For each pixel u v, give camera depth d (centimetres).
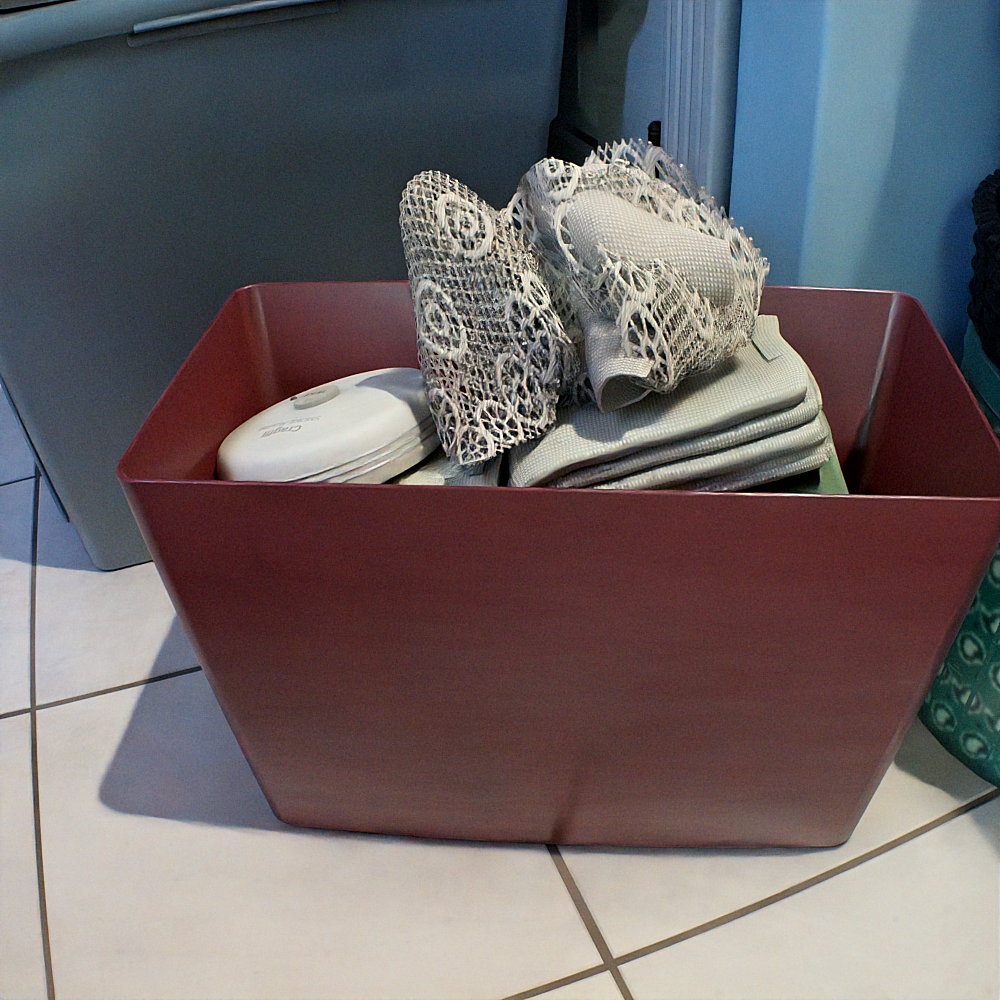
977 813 55.5
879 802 57.0
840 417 55.9
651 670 44.4
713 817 52.5
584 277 42.0
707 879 53.7
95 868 54.8
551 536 39.5
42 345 62.6
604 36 72.1
